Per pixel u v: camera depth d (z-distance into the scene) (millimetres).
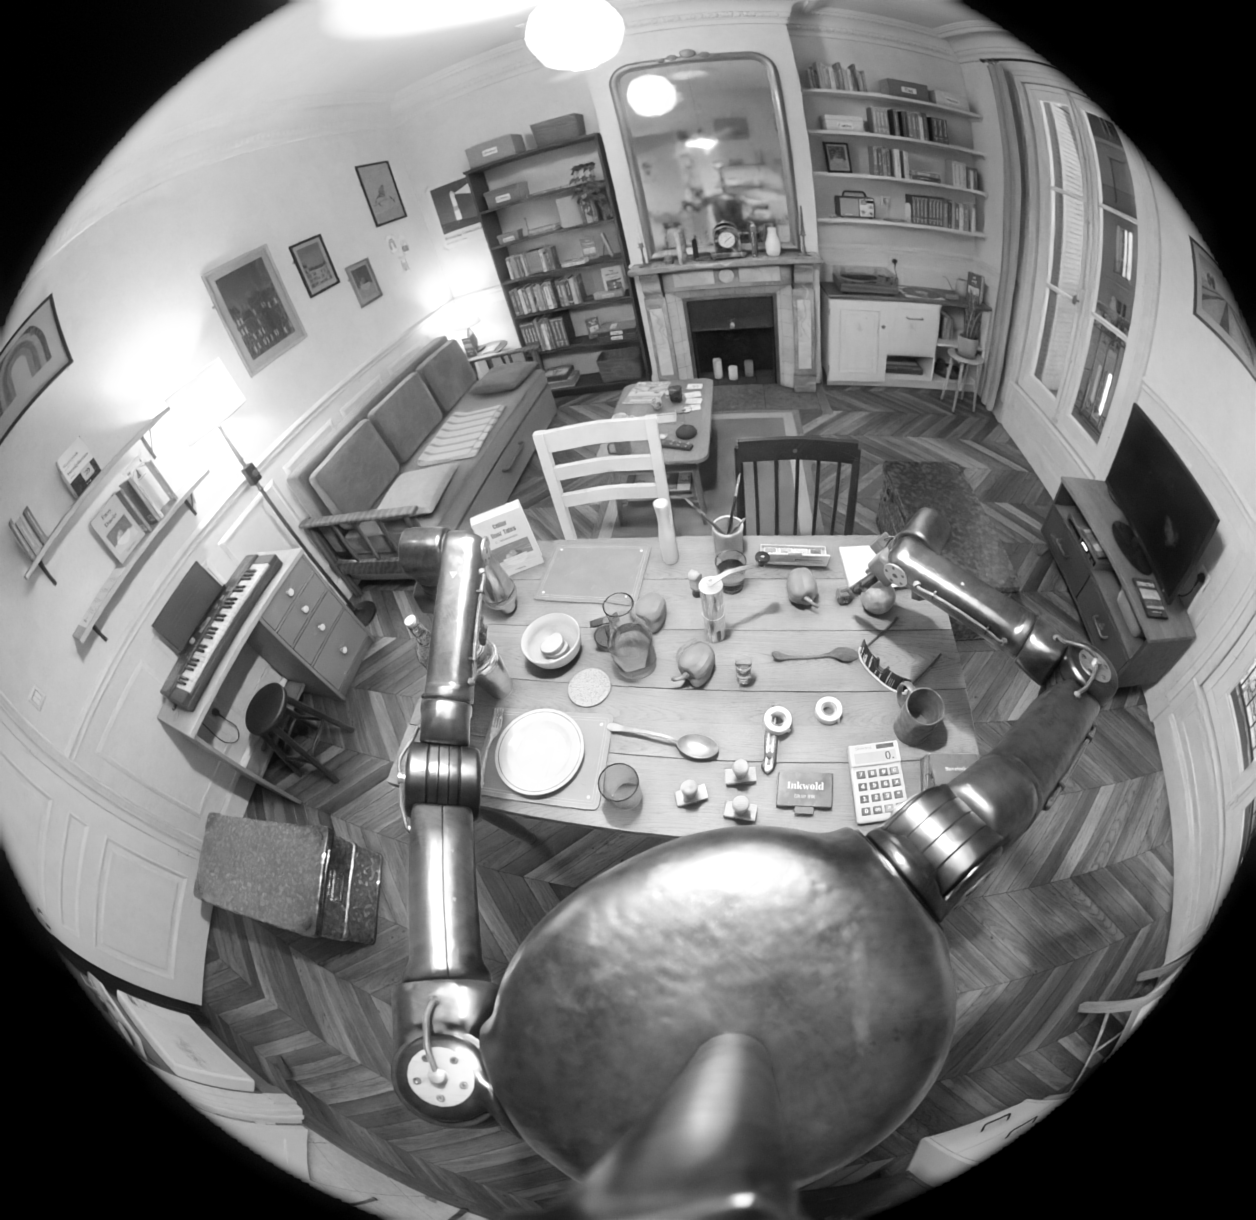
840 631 1032
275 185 1571
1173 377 876
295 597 1865
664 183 2374
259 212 1552
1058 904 916
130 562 1172
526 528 1282
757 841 329
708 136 2070
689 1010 240
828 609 1079
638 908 304
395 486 2310
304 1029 1037
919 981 210
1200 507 746
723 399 3338
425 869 419
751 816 794
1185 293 575
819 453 1354
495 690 1055
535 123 2148
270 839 1311
